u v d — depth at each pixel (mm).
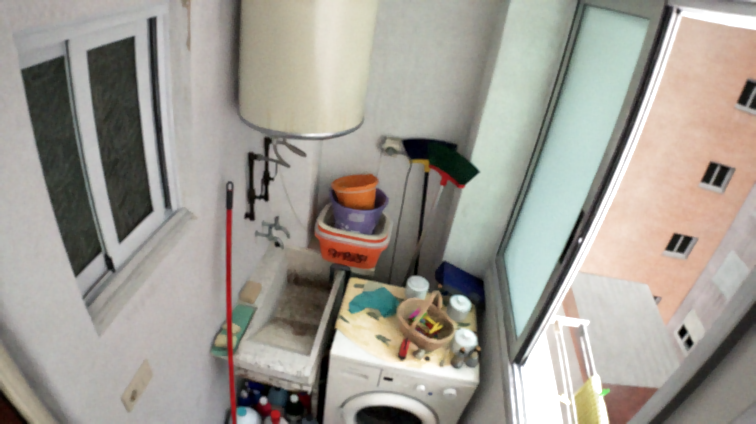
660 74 855
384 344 1638
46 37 602
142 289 1023
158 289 1111
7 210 538
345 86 1215
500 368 1494
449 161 1838
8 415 704
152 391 1127
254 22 1094
